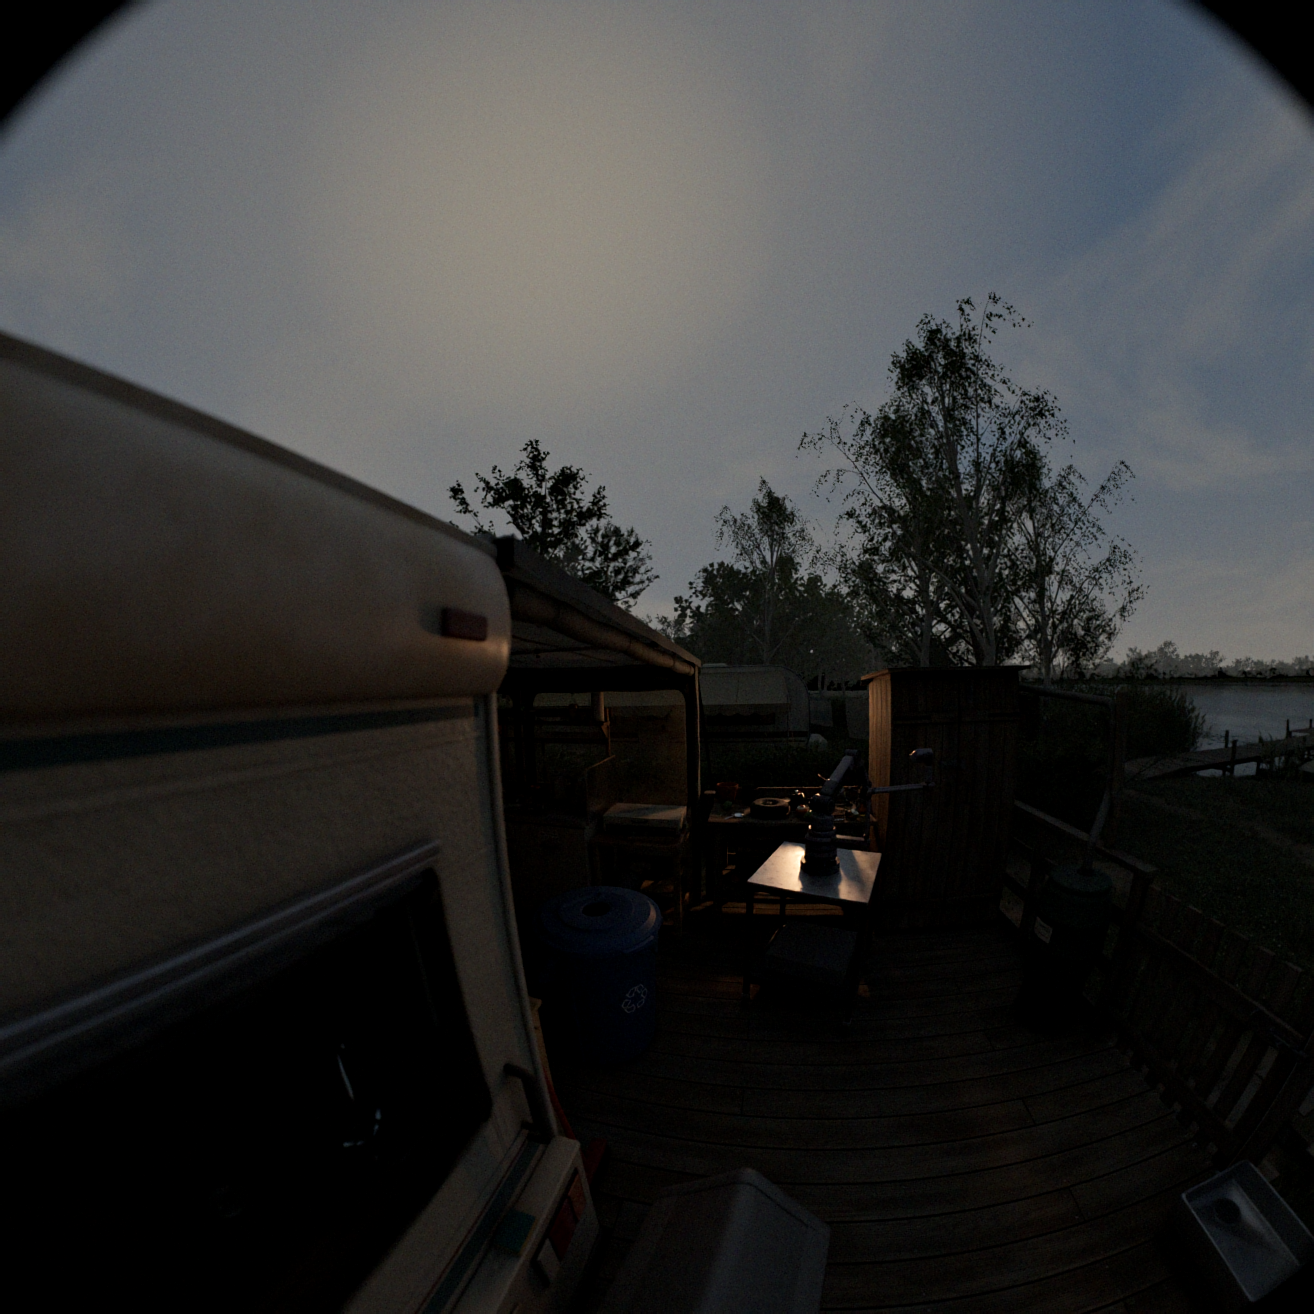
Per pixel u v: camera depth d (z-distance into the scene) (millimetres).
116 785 168
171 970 167
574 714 3166
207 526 206
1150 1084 641
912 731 2292
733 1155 1003
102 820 153
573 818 2694
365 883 390
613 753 8524
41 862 100
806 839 1933
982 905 2164
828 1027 1629
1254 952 1076
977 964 1834
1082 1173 503
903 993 1763
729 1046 1587
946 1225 552
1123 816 4218
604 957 1426
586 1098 1289
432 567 483
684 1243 371
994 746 2163
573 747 8740
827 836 1870
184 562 191
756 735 7871
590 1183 843
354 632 363
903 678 2301
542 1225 464
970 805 2205
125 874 162
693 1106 1251
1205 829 3022
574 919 1612
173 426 181
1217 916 1628
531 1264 393
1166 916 880
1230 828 2767
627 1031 1500
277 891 300
